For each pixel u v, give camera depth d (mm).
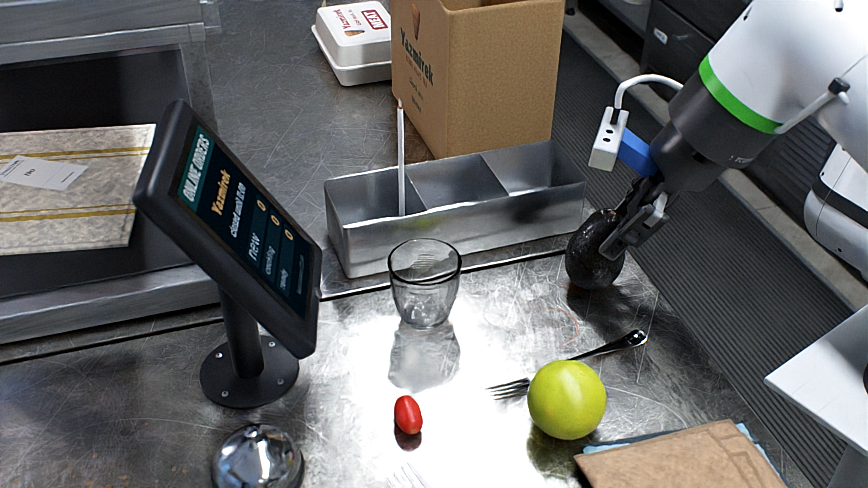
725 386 895
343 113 1335
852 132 718
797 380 1155
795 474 808
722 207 2699
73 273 955
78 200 1058
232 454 764
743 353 2195
